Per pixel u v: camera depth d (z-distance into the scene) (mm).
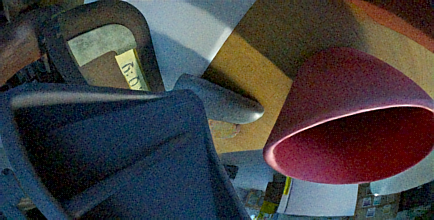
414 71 61
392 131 70
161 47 146
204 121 67
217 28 112
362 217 854
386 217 564
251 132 232
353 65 51
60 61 84
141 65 139
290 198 738
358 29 70
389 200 734
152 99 52
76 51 68
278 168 90
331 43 90
